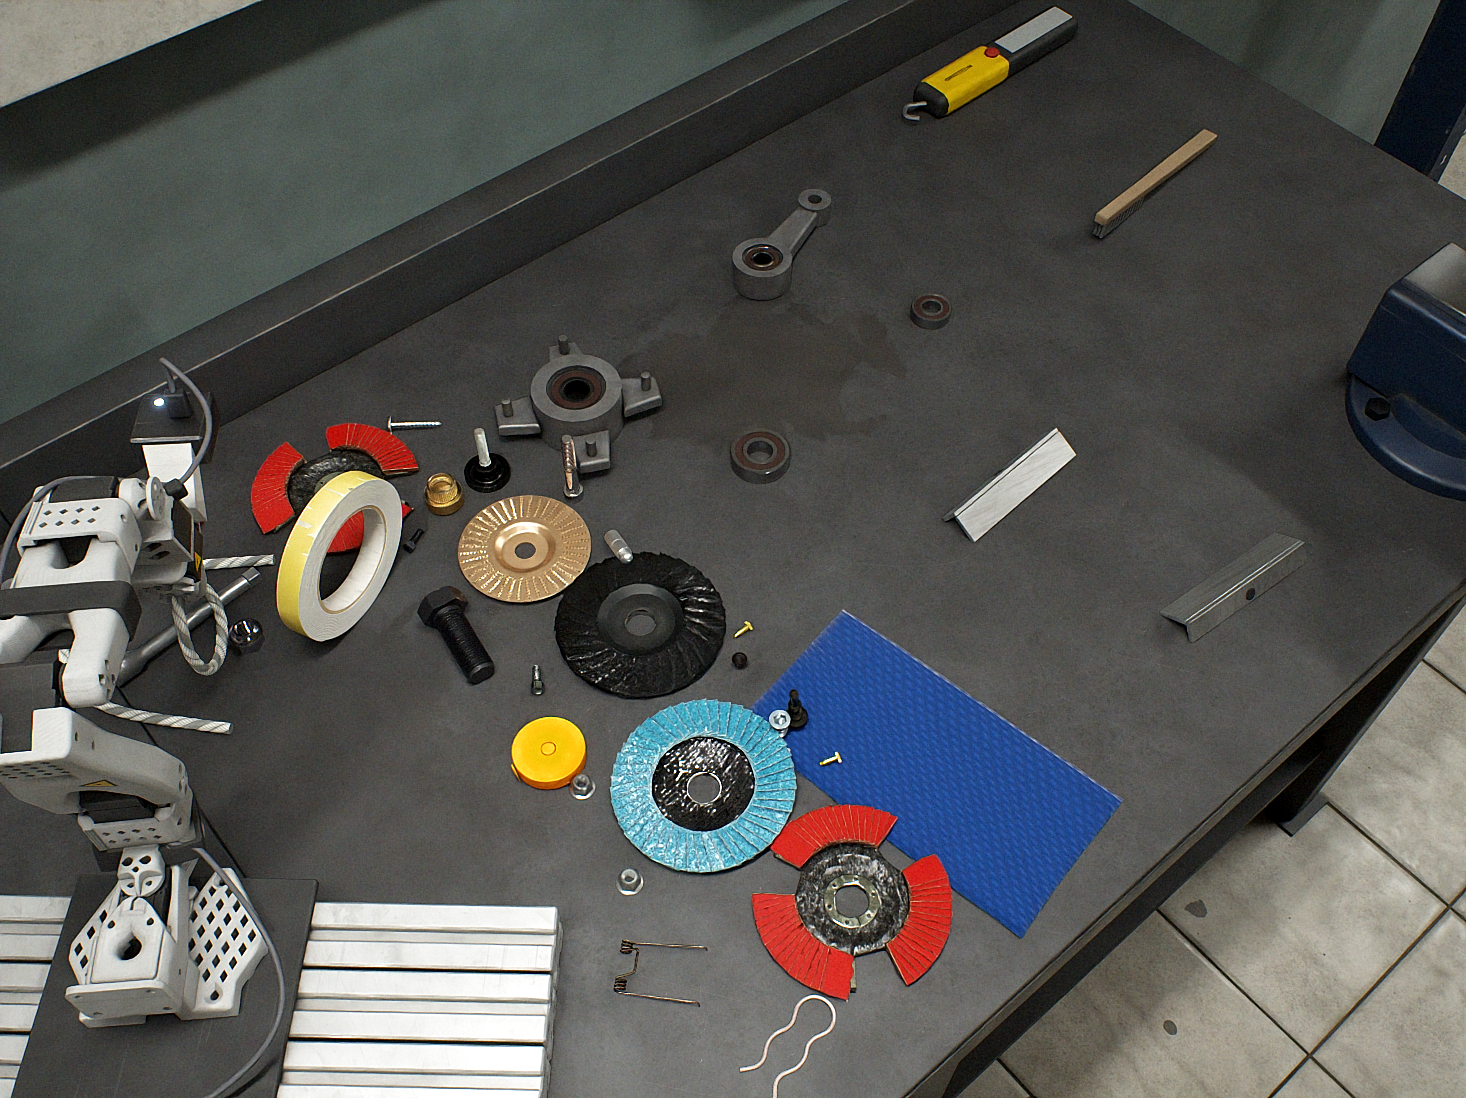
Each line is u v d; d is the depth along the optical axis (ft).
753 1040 2.806
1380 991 5.853
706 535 3.538
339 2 3.303
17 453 3.381
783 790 3.075
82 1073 2.611
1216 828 5.620
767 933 2.907
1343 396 3.829
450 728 3.212
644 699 3.260
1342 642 3.366
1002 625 3.387
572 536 3.507
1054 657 3.335
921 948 2.885
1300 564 3.484
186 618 3.334
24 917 2.806
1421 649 5.121
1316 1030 5.757
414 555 3.495
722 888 2.992
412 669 3.303
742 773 3.119
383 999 2.732
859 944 2.904
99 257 3.319
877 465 3.675
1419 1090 5.621
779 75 4.308
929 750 3.180
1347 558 3.511
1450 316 3.494
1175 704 3.263
